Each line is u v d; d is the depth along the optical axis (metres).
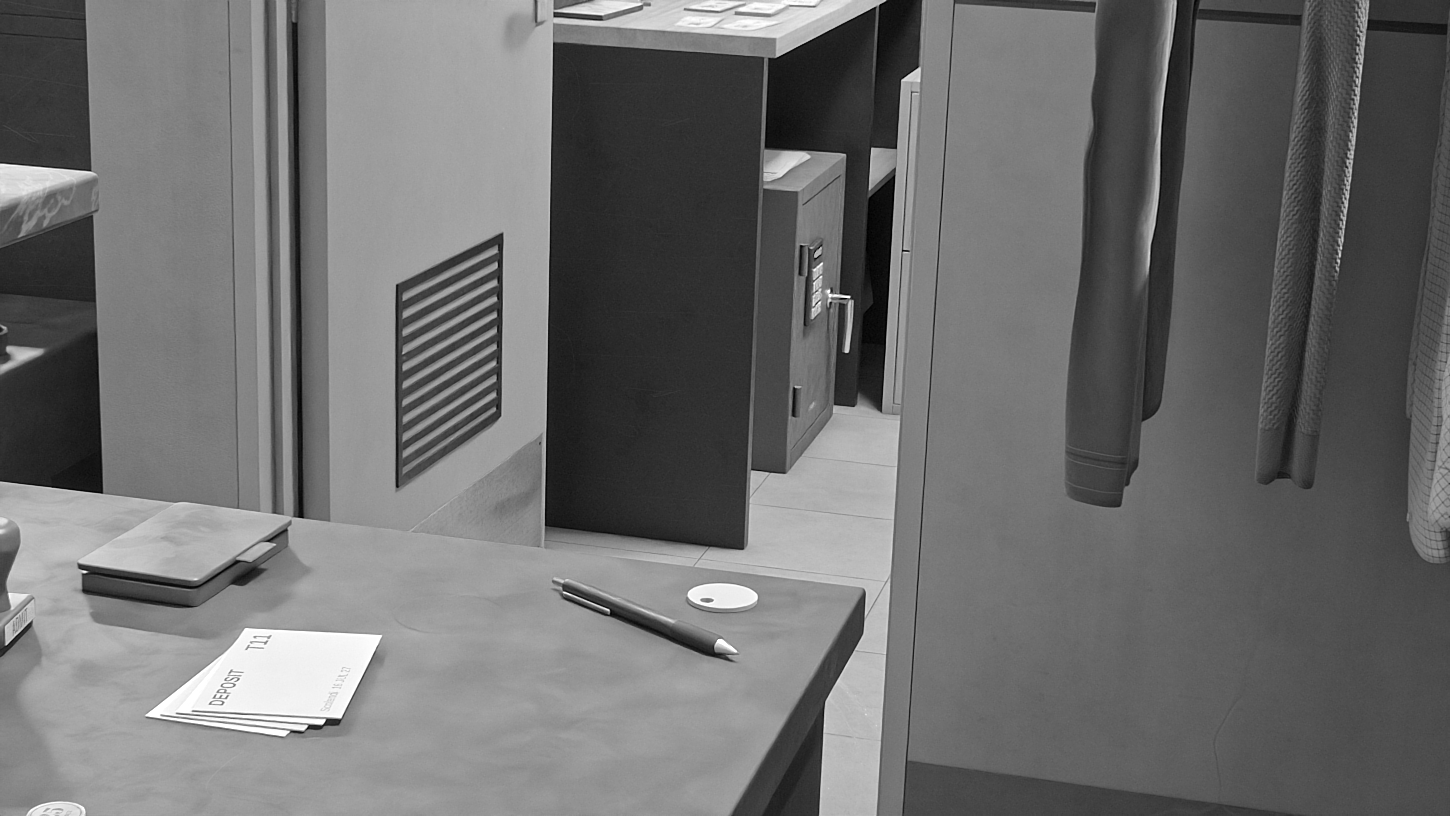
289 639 1.194
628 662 1.192
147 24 2.955
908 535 2.874
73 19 3.574
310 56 3.043
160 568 1.252
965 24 2.699
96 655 1.176
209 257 3.016
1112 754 2.881
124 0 2.954
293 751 1.075
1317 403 2.149
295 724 1.099
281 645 1.186
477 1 3.501
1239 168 2.663
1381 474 2.711
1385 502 2.718
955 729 2.925
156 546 1.284
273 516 1.340
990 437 2.817
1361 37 2.049
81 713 1.107
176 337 3.058
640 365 4.132
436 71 3.384
